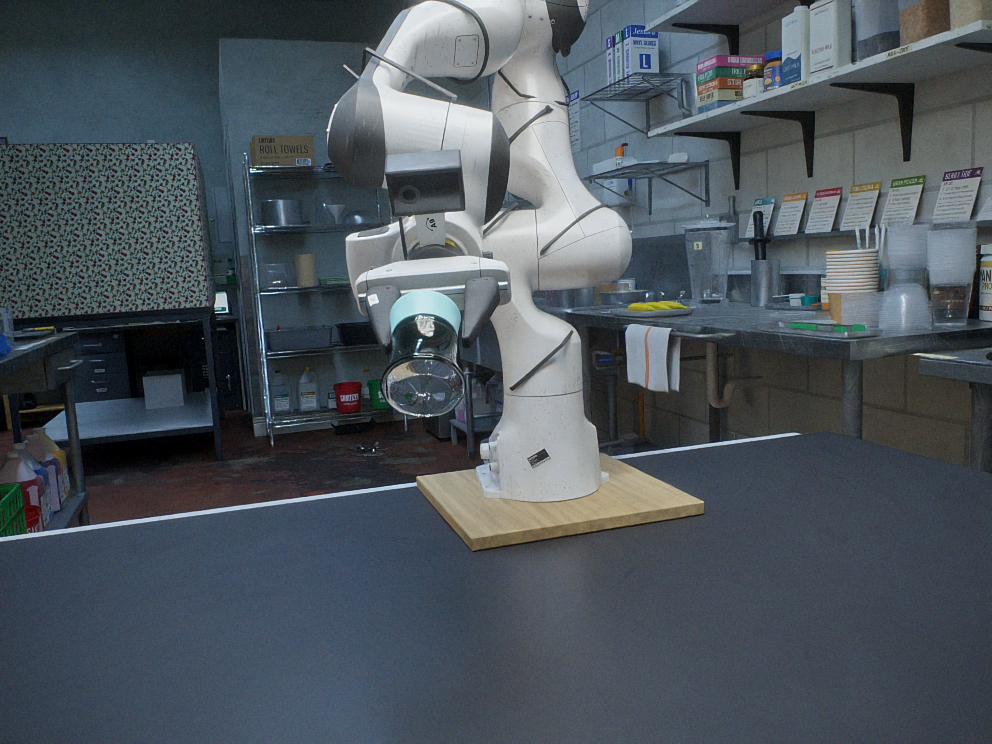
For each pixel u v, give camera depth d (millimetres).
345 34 7221
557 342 1088
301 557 988
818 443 1417
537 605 815
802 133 2616
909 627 727
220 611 841
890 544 928
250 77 5356
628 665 686
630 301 3123
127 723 637
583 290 3100
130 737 618
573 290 3206
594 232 1069
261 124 5409
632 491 1126
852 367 1656
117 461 5052
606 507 1061
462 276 714
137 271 4651
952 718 586
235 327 6788
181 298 4739
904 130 2213
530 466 1105
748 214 2917
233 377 6677
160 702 666
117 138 6732
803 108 2498
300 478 4397
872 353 1631
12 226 4440
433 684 672
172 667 725
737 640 720
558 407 1098
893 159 2279
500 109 1137
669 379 2225
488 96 5377
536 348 1086
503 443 1121
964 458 2151
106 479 4605
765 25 2738
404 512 1146
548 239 1067
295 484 4278
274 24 7024
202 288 4766
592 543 982
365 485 4184
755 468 1278
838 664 669
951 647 687
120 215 4593
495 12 923
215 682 694
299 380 5511
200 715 643
